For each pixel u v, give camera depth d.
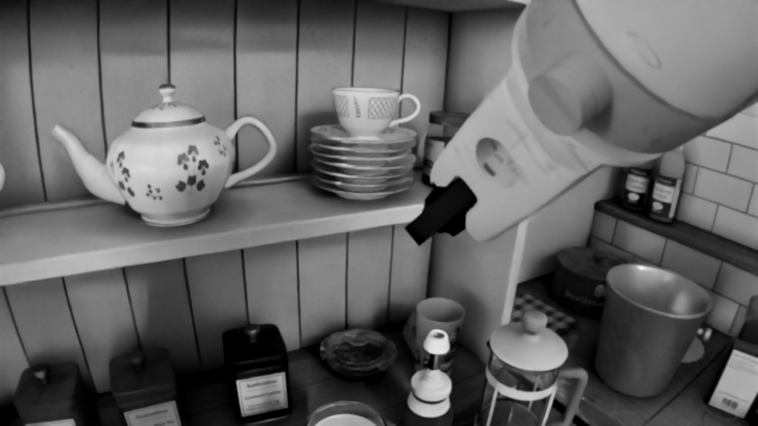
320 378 0.734
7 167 0.468
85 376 0.605
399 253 0.853
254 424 0.619
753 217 0.877
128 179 0.406
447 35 0.752
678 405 0.666
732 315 0.862
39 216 0.457
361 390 0.712
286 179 0.636
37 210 0.468
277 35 0.607
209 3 0.544
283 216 0.505
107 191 0.429
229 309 0.707
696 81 0.092
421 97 0.767
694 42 0.083
